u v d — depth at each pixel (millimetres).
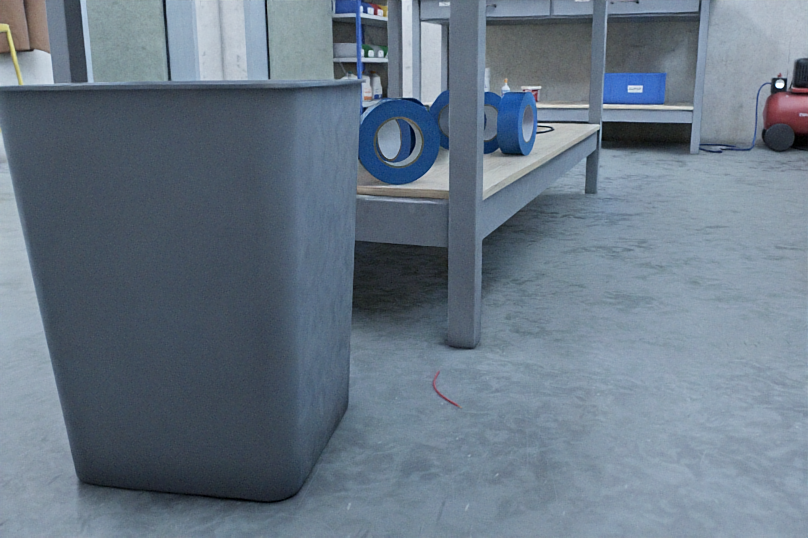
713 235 2041
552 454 882
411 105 1245
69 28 1346
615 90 4221
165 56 5305
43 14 3813
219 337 733
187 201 697
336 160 832
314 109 736
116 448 794
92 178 707
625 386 1070
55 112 693
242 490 782
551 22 4478
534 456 877
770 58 4366
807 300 1460
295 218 710
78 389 780
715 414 979
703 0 3840
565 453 884
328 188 810
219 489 787
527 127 1721
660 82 4139
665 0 3899
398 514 764
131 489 811
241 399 750
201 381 752
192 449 778
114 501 788
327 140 790
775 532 726
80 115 690
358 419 974
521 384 1080
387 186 1254
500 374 1116
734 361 1157
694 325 1322
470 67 1113
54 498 793
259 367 736
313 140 742
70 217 723
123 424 784
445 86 4960
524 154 1681
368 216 1236
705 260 1774
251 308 718
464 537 725
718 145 4480
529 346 1228
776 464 852
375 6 7319
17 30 3724
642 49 4590
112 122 687
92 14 5418
